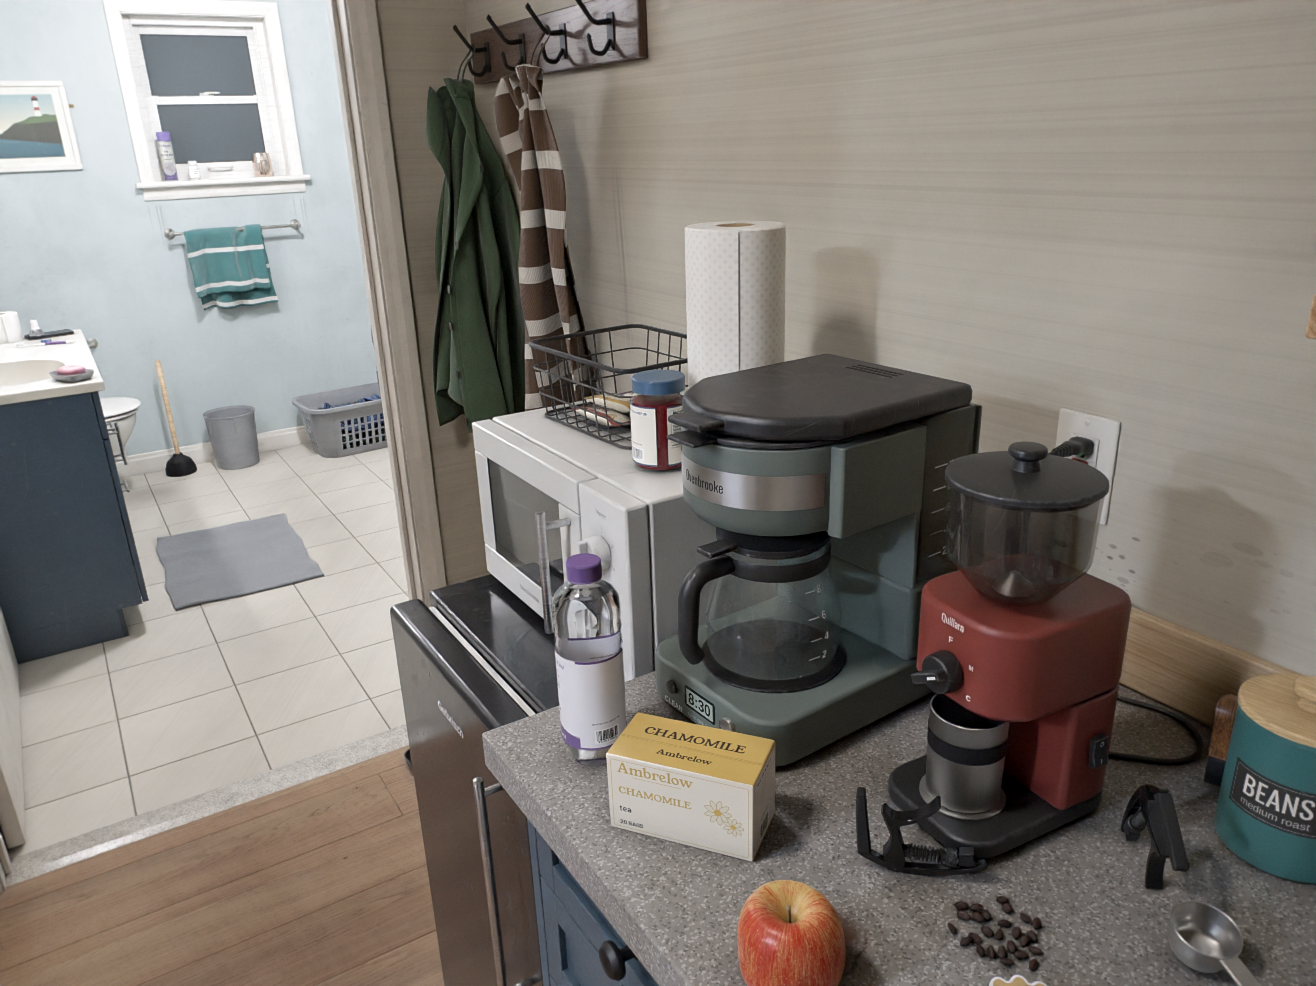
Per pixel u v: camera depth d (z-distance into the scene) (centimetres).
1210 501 91.8
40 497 290.3
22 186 417.1
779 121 131.2
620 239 173.1
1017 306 105.4
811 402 86.6
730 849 79.9
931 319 116.1
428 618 138.4
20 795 230.6
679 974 69.4
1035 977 67.9
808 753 91.5
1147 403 95.1
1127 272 93.9
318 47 463.5
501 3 192.3
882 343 123.8
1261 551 88.8
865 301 124.8
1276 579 88.2
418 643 133.0
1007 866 78.2
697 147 148.0
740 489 84.9
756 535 87.2
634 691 104.7
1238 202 84.0
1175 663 96.8
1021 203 102.2
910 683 98.2
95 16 414.1
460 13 207.2
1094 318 98.0
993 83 102.0
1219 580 92.7
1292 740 72.0
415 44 204.1
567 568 87.2
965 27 103.4
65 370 289.3
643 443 114.6
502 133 180.4
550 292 184.4
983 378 111.4
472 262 204.0
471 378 208.6
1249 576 90.2
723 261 108.1
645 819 82.4
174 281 458.5
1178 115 86.7
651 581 110.4
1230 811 78.2
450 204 200.6
